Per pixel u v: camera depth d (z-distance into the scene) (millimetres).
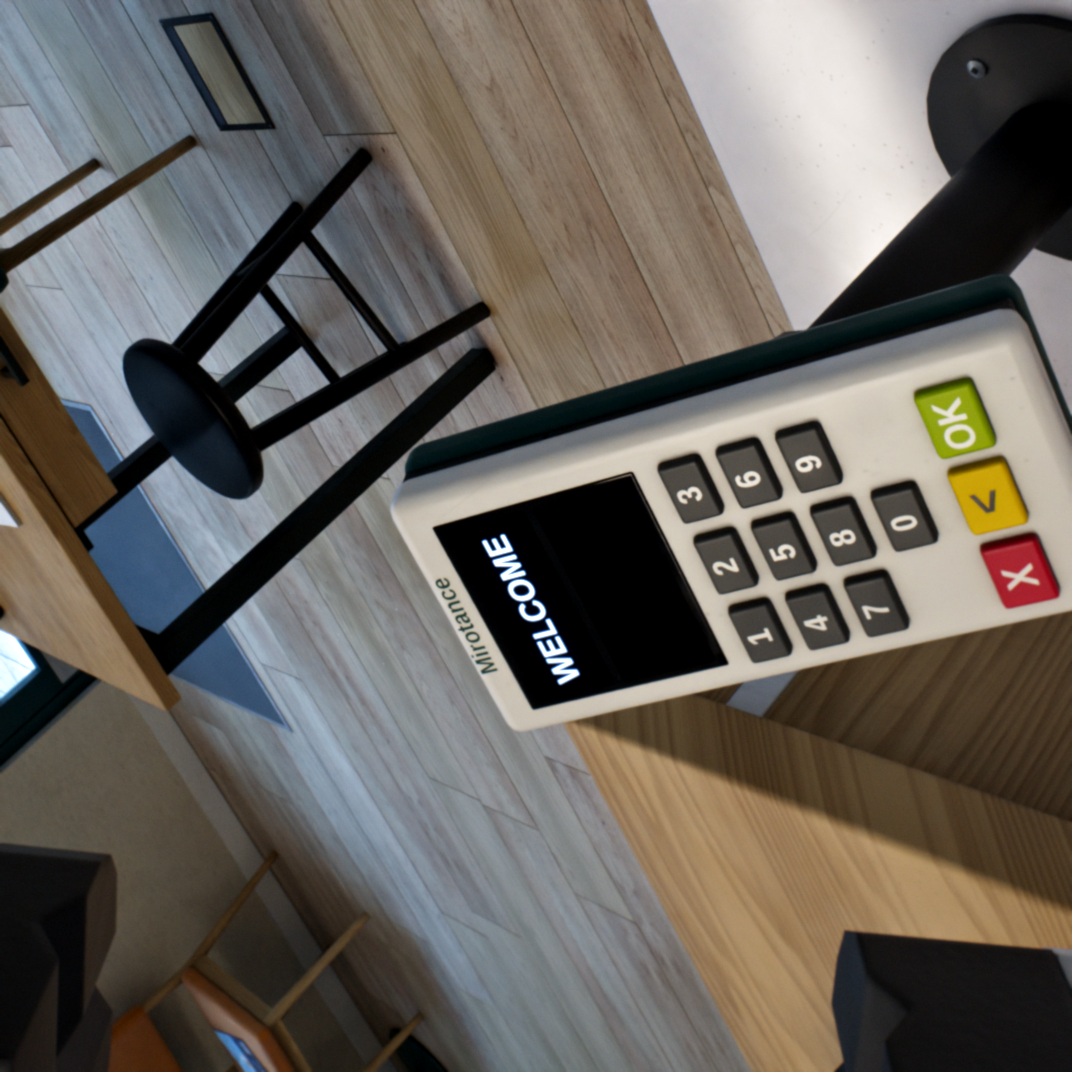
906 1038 80
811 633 452
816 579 447
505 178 2535
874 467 429
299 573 4066
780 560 443
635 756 643
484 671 482
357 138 2761
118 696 5486
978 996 83
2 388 2326
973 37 557
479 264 2723
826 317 499
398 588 3703
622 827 688
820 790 581
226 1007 5200
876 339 431
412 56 2521
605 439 444
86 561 2395
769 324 2301
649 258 2403
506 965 4641
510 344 2798
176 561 4643
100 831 5457
